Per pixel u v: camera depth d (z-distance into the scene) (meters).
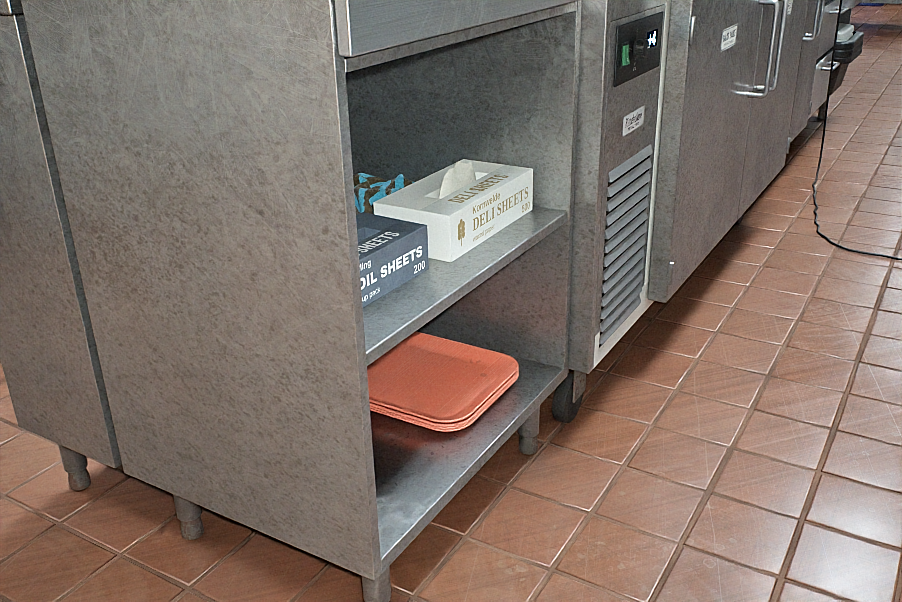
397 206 1.319
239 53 0.945
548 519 1.510
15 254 1.336
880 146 3.690
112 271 1.218
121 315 1.246
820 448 1.685
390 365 1.625
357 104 1.663
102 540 1.488
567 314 1.597
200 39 0.967
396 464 1.371
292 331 1.068
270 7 0.899
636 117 1.590
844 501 1.535
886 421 1.765
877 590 1.337
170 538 1.488
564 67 1.416
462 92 1.533
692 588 1.350
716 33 1.780
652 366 1.997
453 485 1.321
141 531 1.507
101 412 1.377
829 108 4.374
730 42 1.889
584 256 1.557
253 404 1.163
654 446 1.704
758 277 2.450
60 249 1.267
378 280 1.180
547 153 1.490
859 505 1.524
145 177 1.105
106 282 1.235
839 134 3.893
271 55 0.922
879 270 2.476
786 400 1.847
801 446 1.693
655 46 1.589
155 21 0.993
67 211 1.221
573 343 1.639
